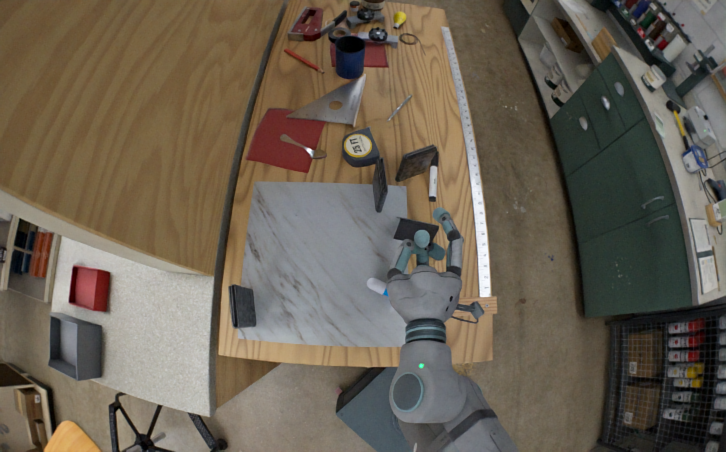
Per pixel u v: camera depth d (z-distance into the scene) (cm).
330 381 135.0
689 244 71.5
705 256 69.1
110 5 18.6
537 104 194.7
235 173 68.9
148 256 38.4
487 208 165.7
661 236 89.2
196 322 55.8
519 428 130.1
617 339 136.1
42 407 95.7
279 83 74.3
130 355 51.9
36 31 10.4
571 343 145.1
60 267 55.4
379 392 107.8
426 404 30.5
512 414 132.6
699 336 73.0
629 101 102.0
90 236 27.0
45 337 121.2
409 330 39.3
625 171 112.2
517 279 154.7
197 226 51.1
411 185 67.4
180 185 44.0
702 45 69.7
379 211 63.8
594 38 125.9
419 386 31.9
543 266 157.8
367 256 62.0
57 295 53.1
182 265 45.7
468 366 140.2
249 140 68.6
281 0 84.2
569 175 161.3
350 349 56.7
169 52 33.6
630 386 120.7
